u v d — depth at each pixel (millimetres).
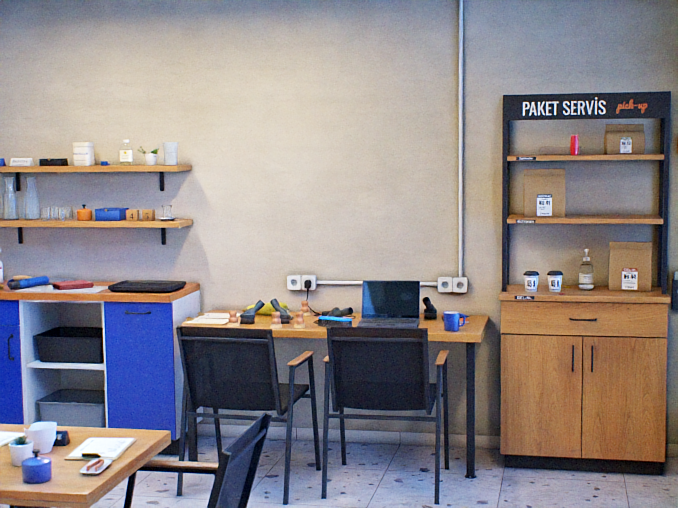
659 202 5830
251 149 6268
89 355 6180
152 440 3668
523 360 5692
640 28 5785
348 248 6220
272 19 6162
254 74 6217
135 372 6047
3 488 3189
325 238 6240
